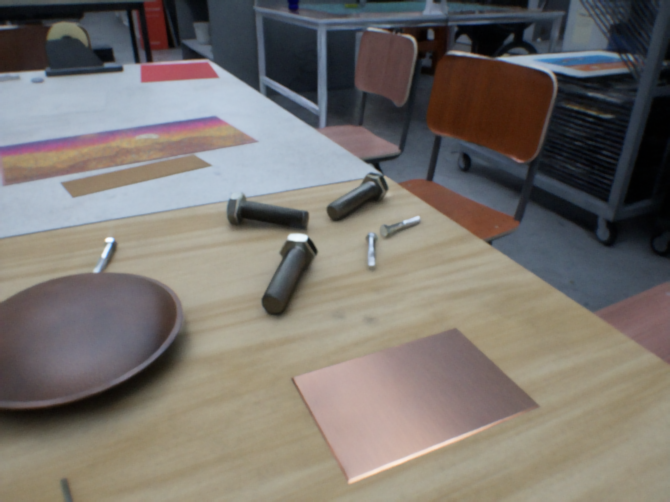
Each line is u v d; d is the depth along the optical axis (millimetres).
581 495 303
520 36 5809
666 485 309
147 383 385
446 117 1445
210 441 338
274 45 4453
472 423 350
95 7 2381
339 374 393
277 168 794
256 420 354
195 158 831
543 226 2310
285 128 990
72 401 340
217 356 412
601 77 2352
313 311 466
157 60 6374
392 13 3401
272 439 340
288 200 686
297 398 372
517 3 6037
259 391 378
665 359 855
